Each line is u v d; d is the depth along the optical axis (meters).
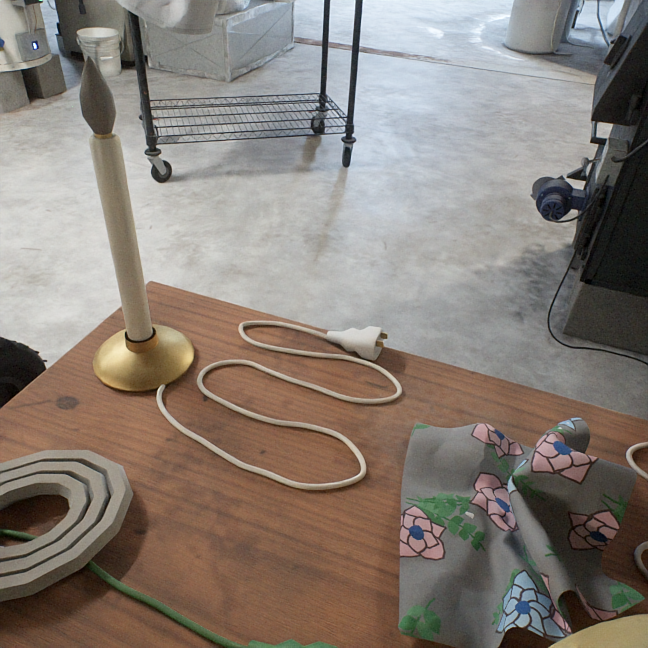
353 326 1.883
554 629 0.329
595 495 0.374
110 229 0.439
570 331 1.885
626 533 0.412
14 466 0.412
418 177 2.813
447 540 0.394
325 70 2.960
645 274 1.697
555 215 1.842
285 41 4.487
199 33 2.302
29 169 2.680
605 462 0.380
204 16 2.254
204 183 2.655
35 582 0.350
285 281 2.067
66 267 2.072
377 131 3.274
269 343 0.555
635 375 1.759
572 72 4.413
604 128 3.469
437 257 2.241
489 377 0.531
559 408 0.505
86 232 2.267
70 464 0.415
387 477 0.439
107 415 0.475
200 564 0.379
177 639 0.343
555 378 1.732
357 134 3.224
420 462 0.445
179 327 0.567
